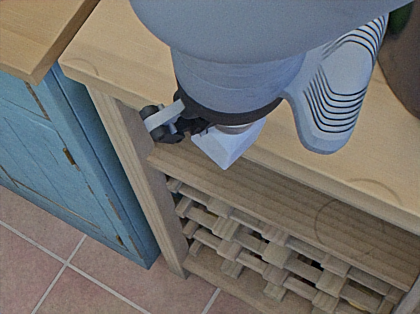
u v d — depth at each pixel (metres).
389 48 0.565
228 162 0.561
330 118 0.334
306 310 1.267
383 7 0.159
